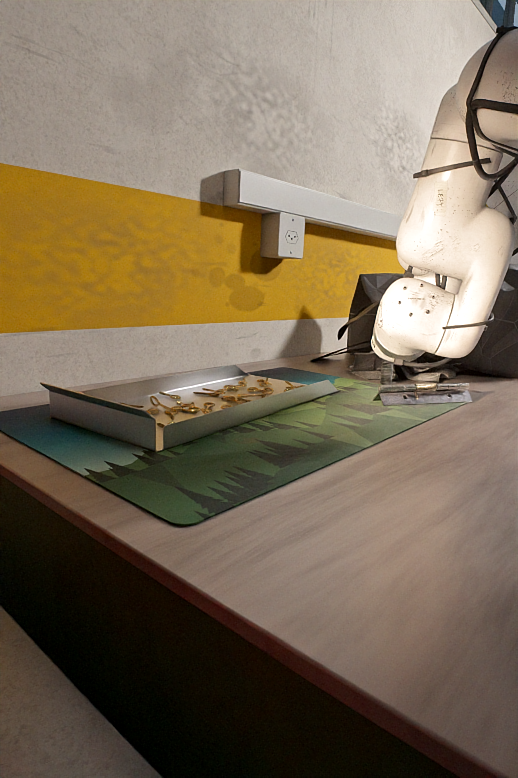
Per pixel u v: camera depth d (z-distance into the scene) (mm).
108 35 671
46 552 427
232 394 692
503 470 451
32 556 449
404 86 1294
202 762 314
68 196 670
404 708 188
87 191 689
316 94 1028
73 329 710
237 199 860
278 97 944
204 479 396
